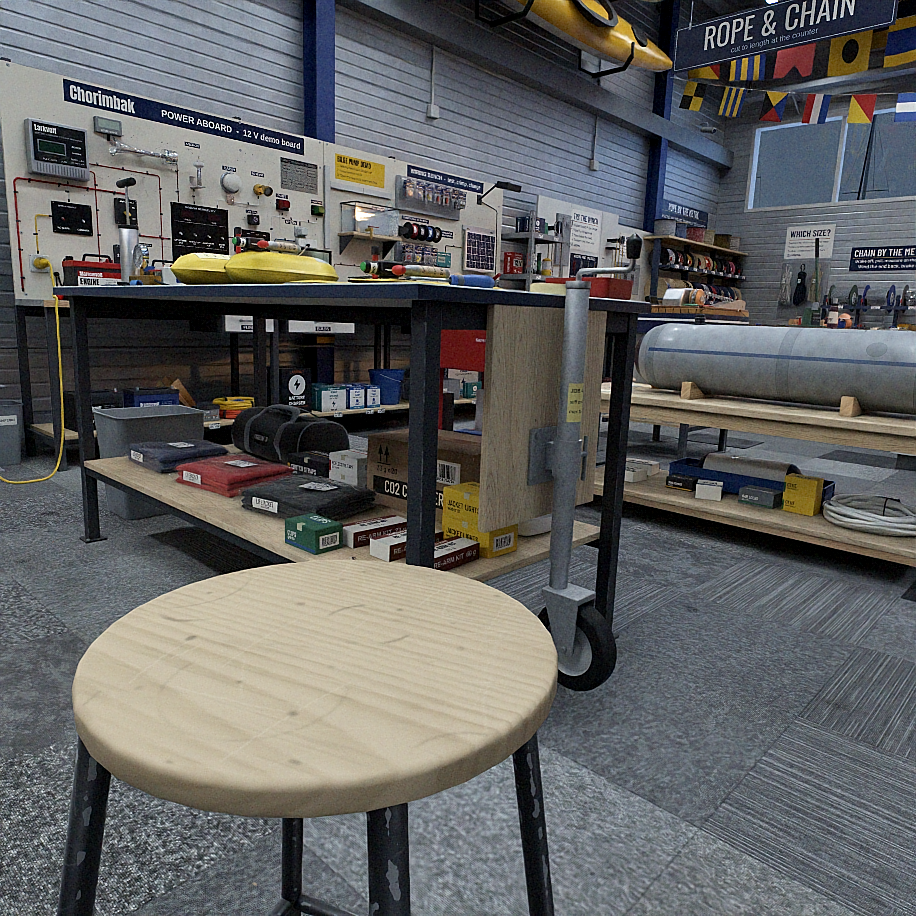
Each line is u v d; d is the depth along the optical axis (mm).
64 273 3676
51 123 3593
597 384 1624
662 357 2968
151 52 4246
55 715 1456
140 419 2735
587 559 2536
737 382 2786
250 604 539
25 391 3832
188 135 4179
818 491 2706
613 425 1789
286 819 704
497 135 6553
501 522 1438
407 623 516
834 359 2520
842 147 8944
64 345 4147
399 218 5454
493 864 1100
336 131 5277
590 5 6337
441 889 1048
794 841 1173
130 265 2373
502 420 1389
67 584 2139
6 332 3921
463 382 6195
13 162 3563
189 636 483
